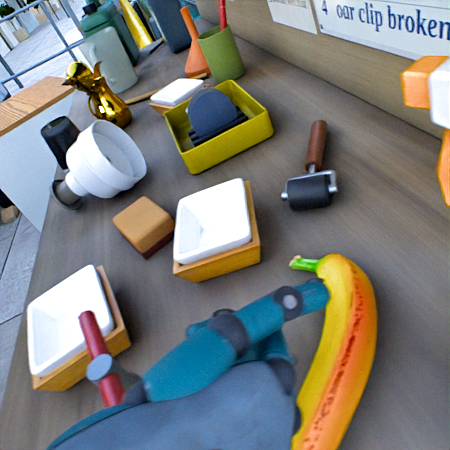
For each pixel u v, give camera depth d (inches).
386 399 11.20
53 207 30.17
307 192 17.66
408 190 17.04
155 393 6.12
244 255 16.34
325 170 18.93
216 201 19.60
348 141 21.57
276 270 16.50
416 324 12.49
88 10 51.50
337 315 12.15
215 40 33.69
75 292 18.40
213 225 19.03
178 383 6.18
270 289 15.86
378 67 21.01
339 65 25.28
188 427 5.79
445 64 5.78
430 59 6.29
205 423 5.89
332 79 27.34
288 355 7.39
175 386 6.16
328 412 10.26
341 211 17.66
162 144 31.20
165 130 33.20
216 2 49.27
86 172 24.60
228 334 7.02
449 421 10.24
